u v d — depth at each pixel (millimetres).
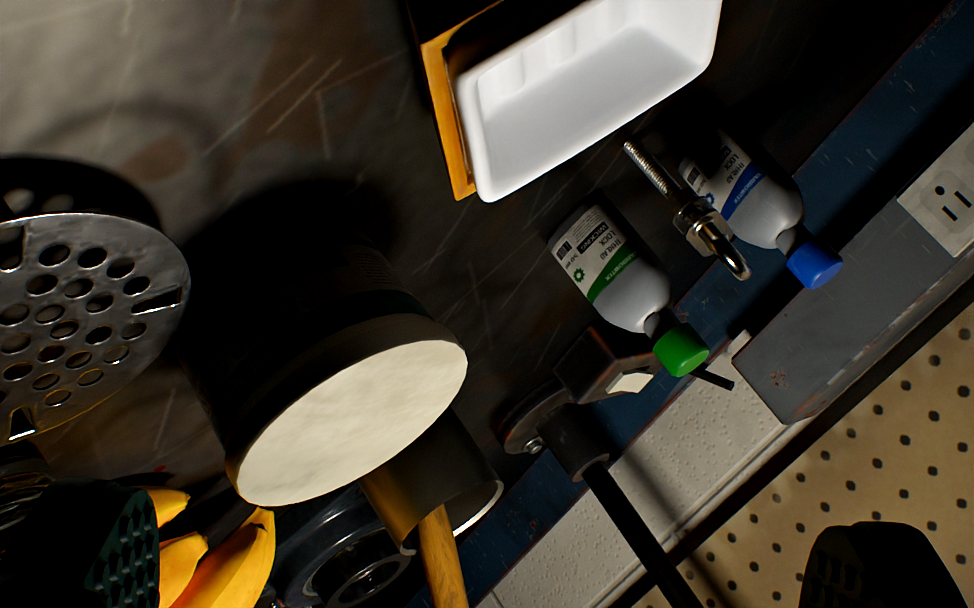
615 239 570
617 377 741
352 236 459
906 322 688
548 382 774
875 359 727
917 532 130
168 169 382
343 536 686
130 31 326
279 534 684
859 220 735
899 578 121
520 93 427
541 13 359
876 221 676
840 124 711
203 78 358
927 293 661
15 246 369
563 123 430
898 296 671
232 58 358
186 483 577
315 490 479
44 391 407
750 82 592
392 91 419
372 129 431
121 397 477
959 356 680
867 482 726
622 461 883
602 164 567
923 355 694
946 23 663
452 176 420
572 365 743
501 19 362
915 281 664
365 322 423
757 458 801
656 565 747
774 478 772
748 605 794
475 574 969
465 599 595
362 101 414
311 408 414
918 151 705
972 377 676
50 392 409
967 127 635
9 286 352
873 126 697
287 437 421
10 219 330
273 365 414
